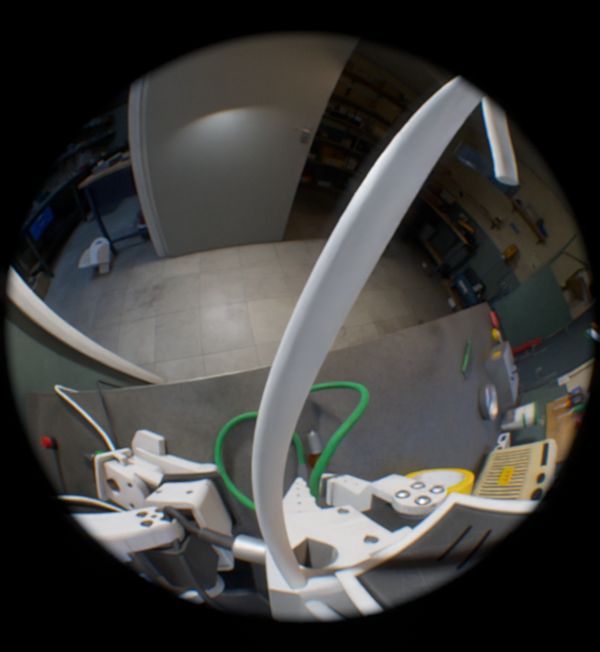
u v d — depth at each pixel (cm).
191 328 99.1
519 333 91.0
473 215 158.0
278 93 36.7
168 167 54.9
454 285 213.8
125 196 67.2
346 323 133.8
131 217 123.2
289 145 73.2
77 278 74.7
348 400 20.3
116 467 5.2
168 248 106.2
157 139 35.2
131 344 80.7
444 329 33.5
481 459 20.4
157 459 9.8
